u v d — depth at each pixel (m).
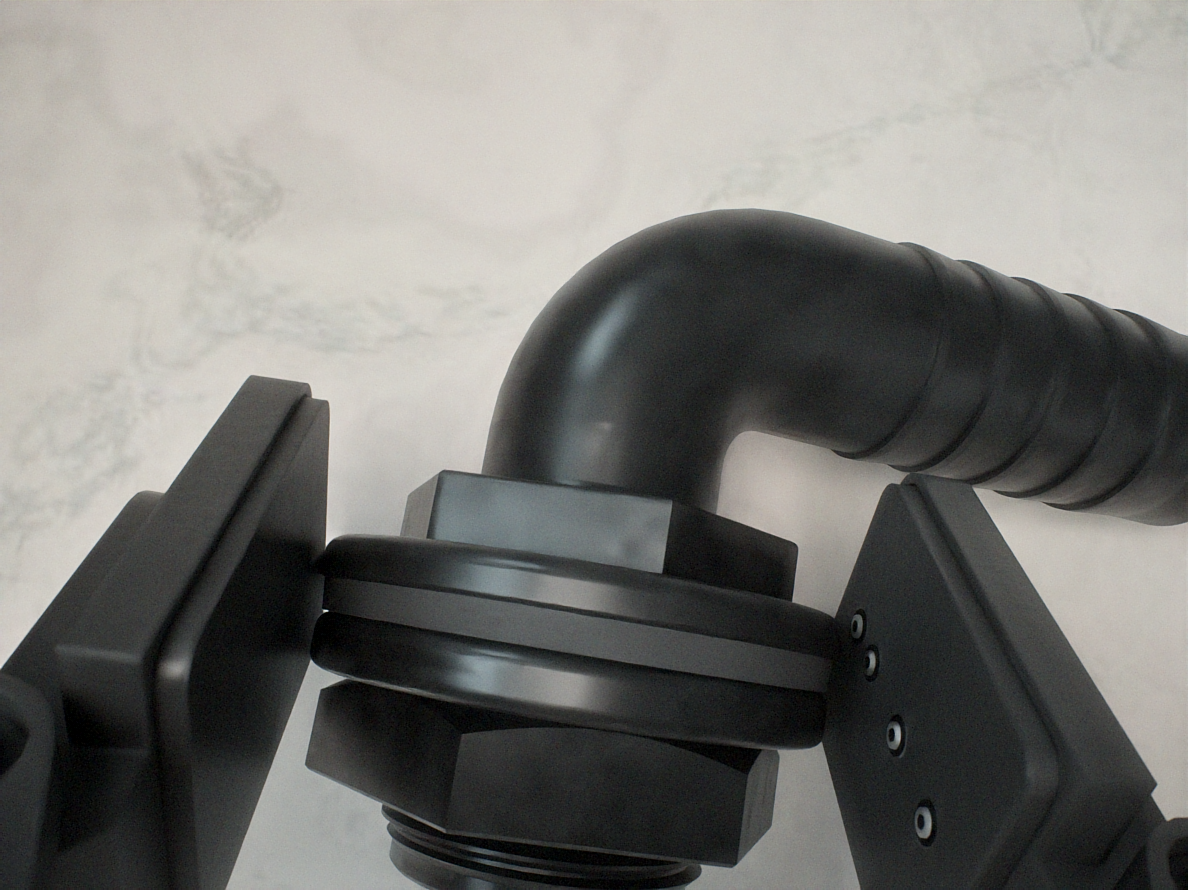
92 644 0.057
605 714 0.076
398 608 0.082
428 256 0.137
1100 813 0.063
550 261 0.140
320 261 0.135
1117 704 0.137
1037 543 0.140
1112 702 0.137
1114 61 0.158
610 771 0.080
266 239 0.135
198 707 0.063
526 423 0.097
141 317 0.131
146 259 0.132
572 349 0.097
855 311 0.104
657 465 0.094
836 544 0.137
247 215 0.135
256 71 0.140
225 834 0.075
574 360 0.096
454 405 0.134
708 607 0.079
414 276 0.137
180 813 0.065
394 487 0.131
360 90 0.141
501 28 0.146
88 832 0.055
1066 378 0.111
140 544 0.066
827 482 0.138
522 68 0.145
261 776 0.085
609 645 0.077
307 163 0.138
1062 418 0.112
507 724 0.079
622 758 0.080
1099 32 0.159
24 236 0.131
